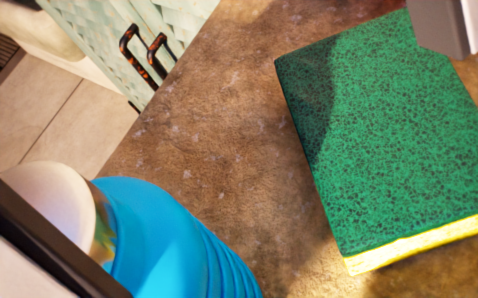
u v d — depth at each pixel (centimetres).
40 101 143.3
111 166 30.3
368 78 23.5
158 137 30.2
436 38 7.1
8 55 157.2
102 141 129.4
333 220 21.0
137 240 16.3
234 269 20.7
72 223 14.2
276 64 25.4
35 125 139.7
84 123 134.1
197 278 16.9
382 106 22.7
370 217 20.6
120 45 70.6
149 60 68.2
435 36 7.1
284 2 31.7
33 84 147.5
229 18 32.6
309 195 25.5
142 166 29.6
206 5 55.4
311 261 24.0
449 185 20.3
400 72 23.2
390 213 20.4
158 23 66.6
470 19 6.7
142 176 29.3
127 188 18.4
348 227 20.7
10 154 137.8
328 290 23.1
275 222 25.4
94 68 126.1
